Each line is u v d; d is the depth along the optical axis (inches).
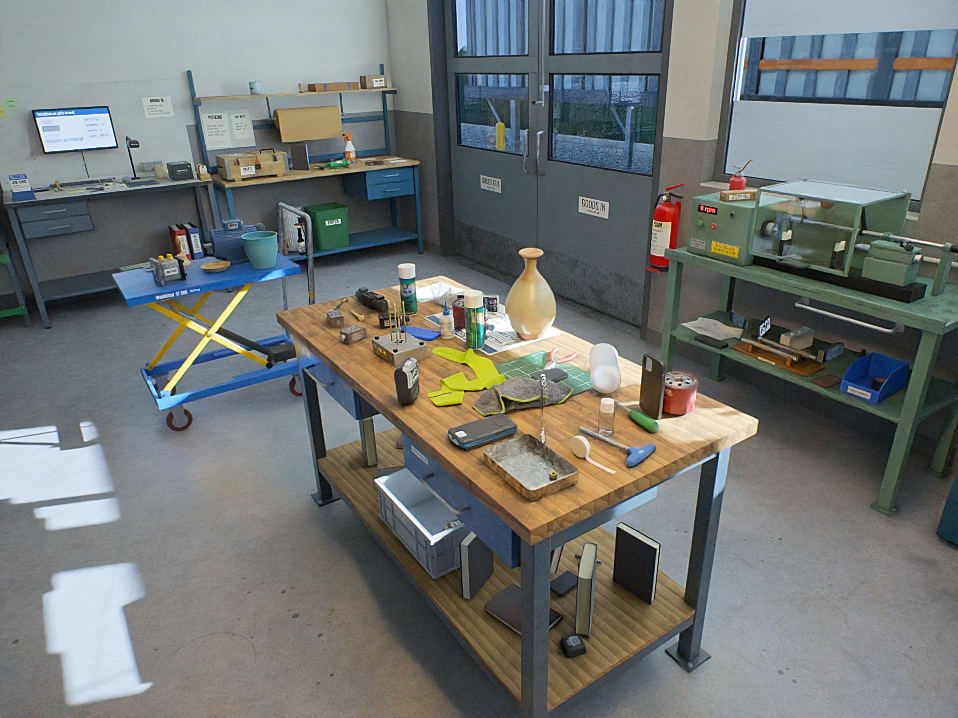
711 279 150.09
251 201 234.41
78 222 187.53
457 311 91.36
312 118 227.59
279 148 233.79
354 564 98.94
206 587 95.41
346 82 230.45
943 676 78.77
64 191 191.17
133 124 205.63
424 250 259.12
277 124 224.14
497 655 72.81
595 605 79.02
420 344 83.33
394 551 88.63
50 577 98.14
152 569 99.12
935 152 107.09
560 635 75.09
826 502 109.38
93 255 212.43
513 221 215.72
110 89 199.34
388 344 83.92
